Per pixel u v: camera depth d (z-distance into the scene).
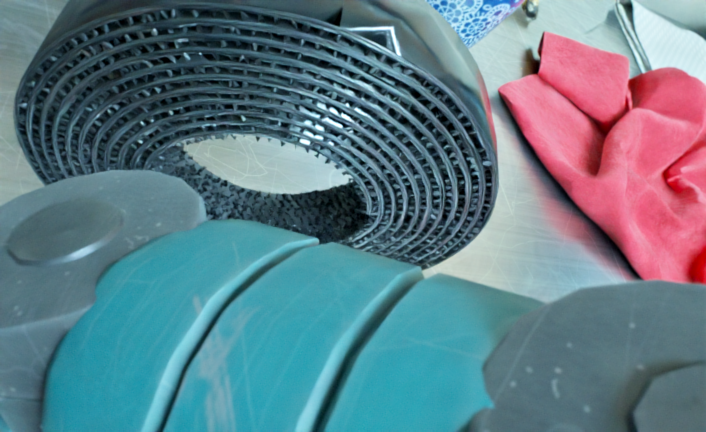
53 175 0.163
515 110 0.352
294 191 0.252
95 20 0.109
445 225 0.160
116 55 0.117
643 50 0.489
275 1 0.103
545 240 0.317
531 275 0.298
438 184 0.142
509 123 0.355
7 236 0.052
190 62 0.115
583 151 0.369
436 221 0.158
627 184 0.354
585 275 0.318
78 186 0.059
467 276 0.276
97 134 0.140
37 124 0.145
